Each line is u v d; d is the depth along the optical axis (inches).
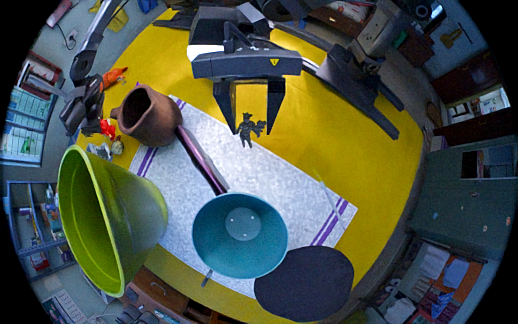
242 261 14.44
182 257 16.64
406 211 52.87
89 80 6.47
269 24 7.78
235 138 17.25
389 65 55.74
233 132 12.05
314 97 17.71
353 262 17.01
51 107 14.15
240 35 6.12
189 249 16.71
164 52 17.81
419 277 31.85
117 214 6.99
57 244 10.85
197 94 17.56
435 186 39.91
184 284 16.61
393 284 40.08
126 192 9.08
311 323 16.48
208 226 14.84
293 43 18.02
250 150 17.22
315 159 17.43
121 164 17.11
